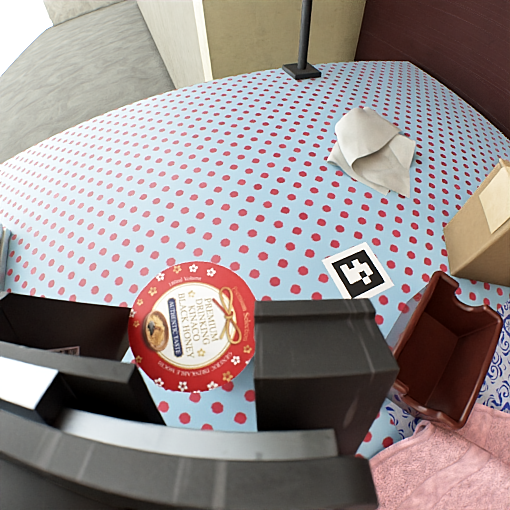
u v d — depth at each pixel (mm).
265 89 432
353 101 415
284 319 52
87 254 276
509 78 348
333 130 370
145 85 2036
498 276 230
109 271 265
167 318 131
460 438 159
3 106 2333
